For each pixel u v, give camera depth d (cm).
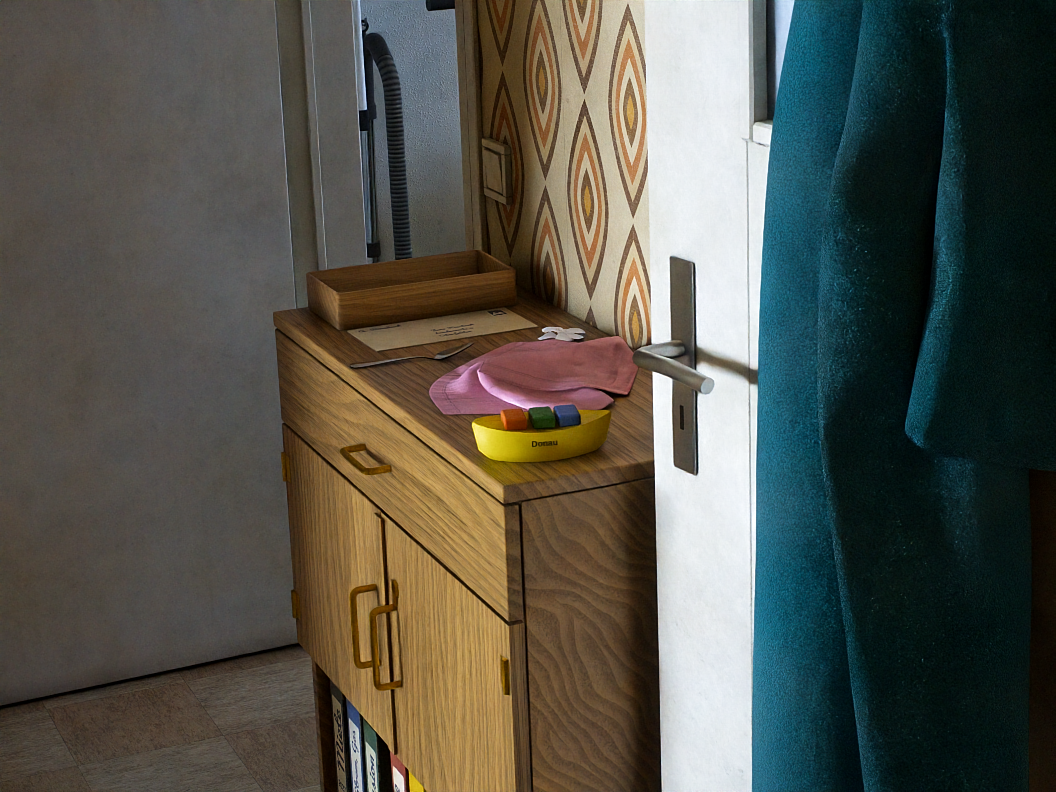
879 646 183.3
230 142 395.7
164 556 410.1
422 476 259.0
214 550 413.9
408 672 274.8
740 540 226.0
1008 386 177.8
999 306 175.0
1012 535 181.0
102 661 410.1
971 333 173.1
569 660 244.2
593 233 289.3
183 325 400.5
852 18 178.9
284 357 304.3
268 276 405.0
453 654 258.3
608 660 246.1
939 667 183.8
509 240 316.0
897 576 182.9
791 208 184.6
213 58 390.7
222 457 410.0
